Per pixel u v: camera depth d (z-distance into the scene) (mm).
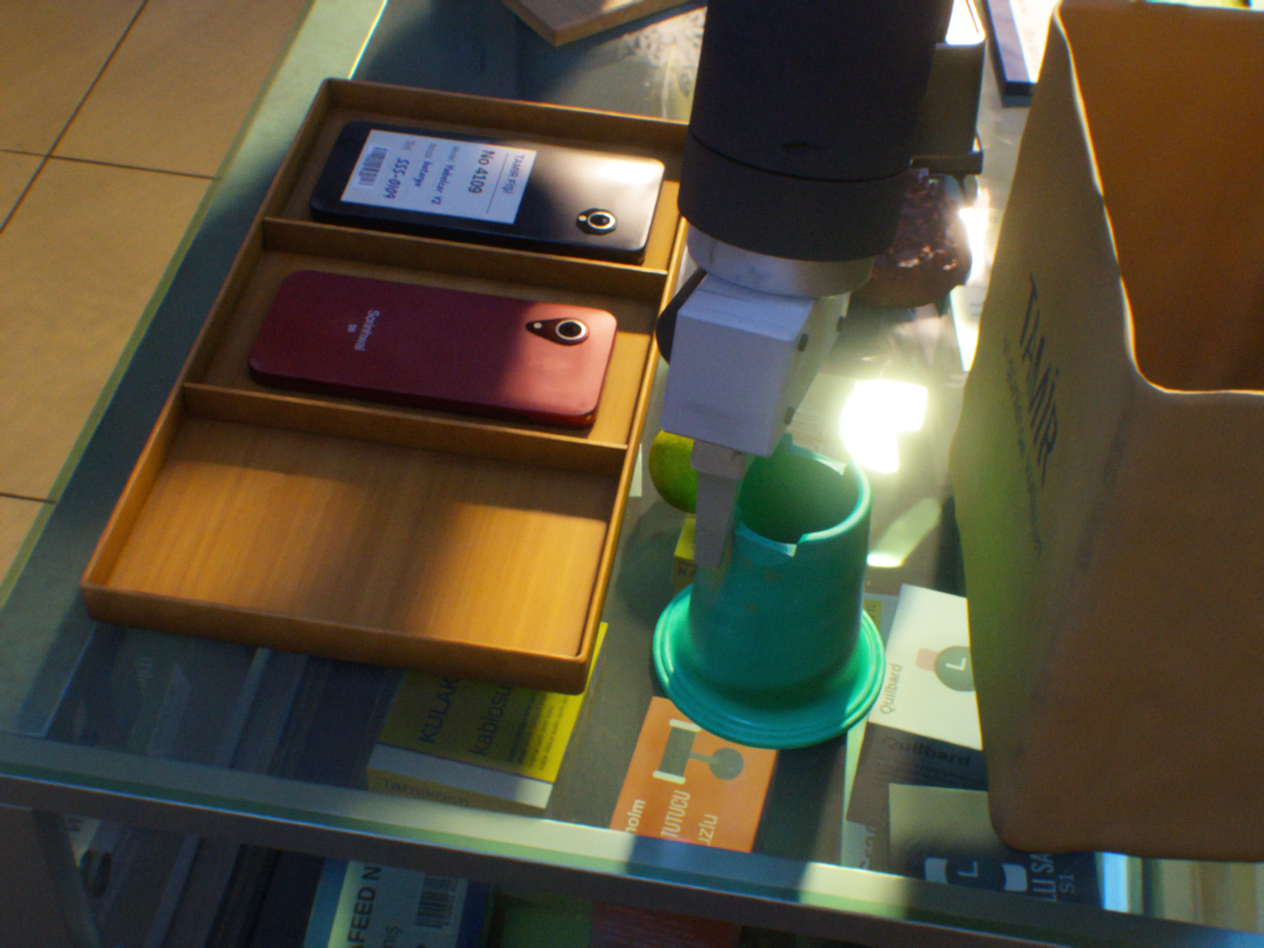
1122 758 668
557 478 829
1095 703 643
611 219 938
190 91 2665
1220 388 815
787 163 612
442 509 813
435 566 791
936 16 608
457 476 827
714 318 619
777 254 627
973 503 788
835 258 630
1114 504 579
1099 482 583
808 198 617
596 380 859
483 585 784
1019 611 690
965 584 793
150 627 761
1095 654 624
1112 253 589
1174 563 596
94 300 2348
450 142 978
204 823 725
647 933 820
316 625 744
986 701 734
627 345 891
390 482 823
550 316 889
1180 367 812
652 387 868
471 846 711
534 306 893
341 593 778
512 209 941
